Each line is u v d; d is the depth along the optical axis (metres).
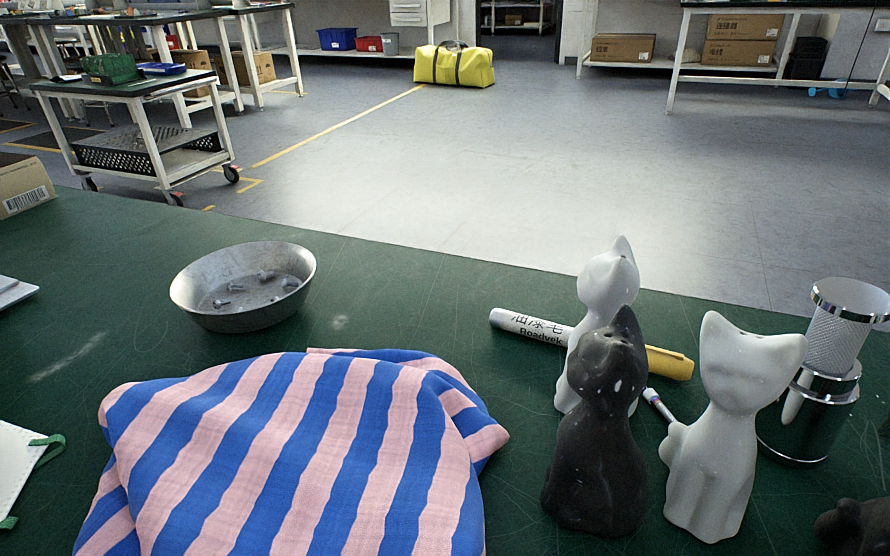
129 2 4.324
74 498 0.275
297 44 6.741
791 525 0.249
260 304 0.412
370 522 0.237
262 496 0.251
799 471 0.275
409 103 4.385
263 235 0.538
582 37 4.818
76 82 2.458
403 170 2.978
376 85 5.080
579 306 0.410
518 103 4.256
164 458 0.263
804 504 0.258
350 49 6.118
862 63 4.154
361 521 0.239
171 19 3.461
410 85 5.024
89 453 0.301
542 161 3.030
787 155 2.979
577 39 5.512
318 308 0.420
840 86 3.795
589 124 3.659
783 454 0.274
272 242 0.450
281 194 2.727
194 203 2.663
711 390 0.212
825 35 4.381
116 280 0.469
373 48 5.903
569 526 0.247
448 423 0.279
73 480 0.285
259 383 0.316
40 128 4.090
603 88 4.627
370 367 0.316
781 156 2.968
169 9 4.141
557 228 2.278
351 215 2.469
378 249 0.503
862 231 2.161
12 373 0.364
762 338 0.210
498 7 8.045
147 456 0.262
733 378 0.204
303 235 0.535
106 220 0.584
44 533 0.259
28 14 4.007
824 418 0.254
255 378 0.319
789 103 3.970
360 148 3.361
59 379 0.357
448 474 0.255
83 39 7.359
